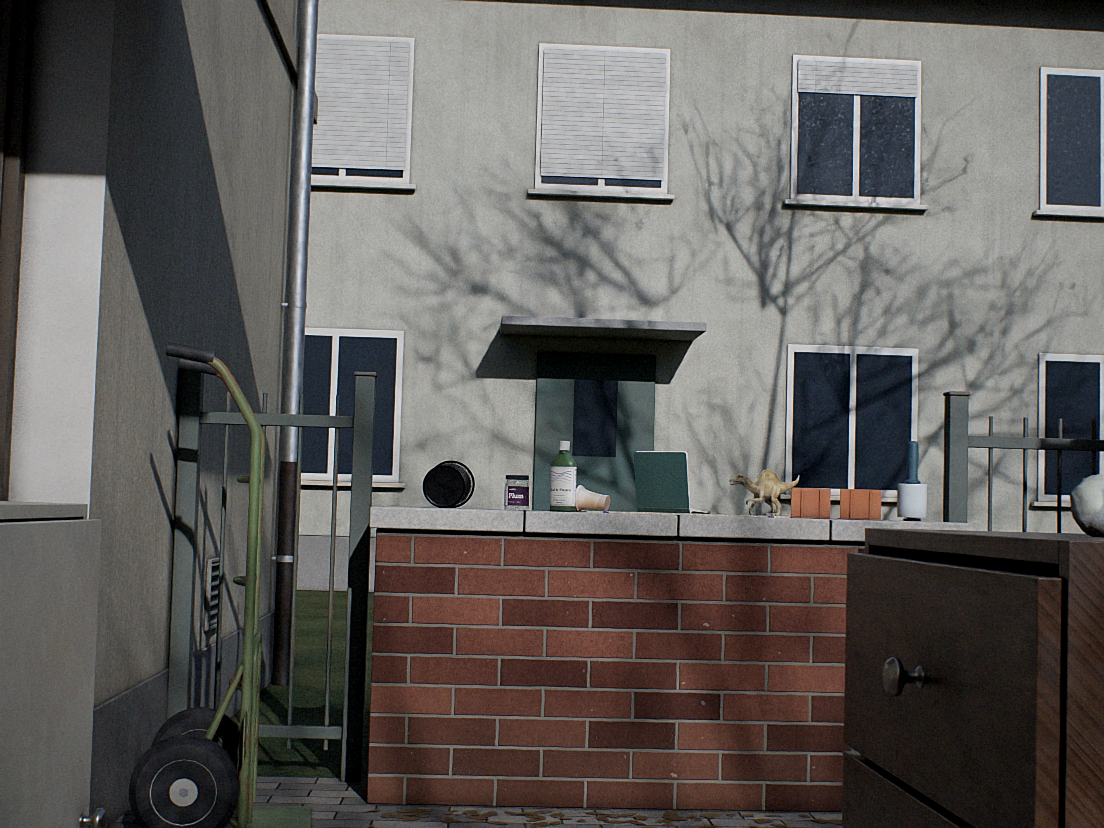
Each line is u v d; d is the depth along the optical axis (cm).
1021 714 108.9
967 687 121.0
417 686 423.5
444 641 424.6
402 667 423.6
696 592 429.2
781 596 430.4
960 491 468.4
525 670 425.3
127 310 389.6
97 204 361.4
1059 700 106.3
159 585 440.9
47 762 184.1
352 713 454.6
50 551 183.0
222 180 526.1
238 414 460.1
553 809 421.1
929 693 130.9
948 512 468.1
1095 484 126.2
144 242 406.7
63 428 357.7
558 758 424.3
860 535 429.6
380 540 425.4
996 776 113.6
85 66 363.2
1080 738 105.7
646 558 429.0
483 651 425.0
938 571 129.6
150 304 416.9
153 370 423.6
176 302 452.9
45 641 181.9
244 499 601.4
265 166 629.3
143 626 420.7
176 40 439.2
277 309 682.3
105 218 363.3
